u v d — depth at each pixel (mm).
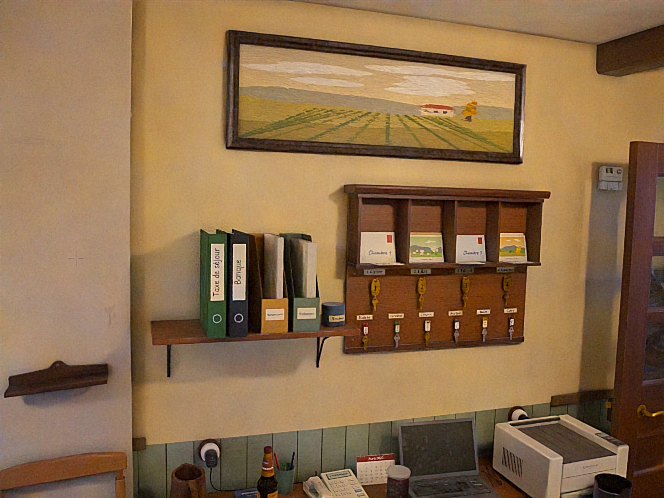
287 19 2020
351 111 2116
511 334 2379
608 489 1985
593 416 2602
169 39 1903
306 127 2068
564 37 2352
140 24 1871
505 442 2196
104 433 1890
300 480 2177
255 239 1899
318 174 2102
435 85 2213
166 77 1911
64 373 1824
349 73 2102
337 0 2004
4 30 1702
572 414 2562
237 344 2060
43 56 1743
